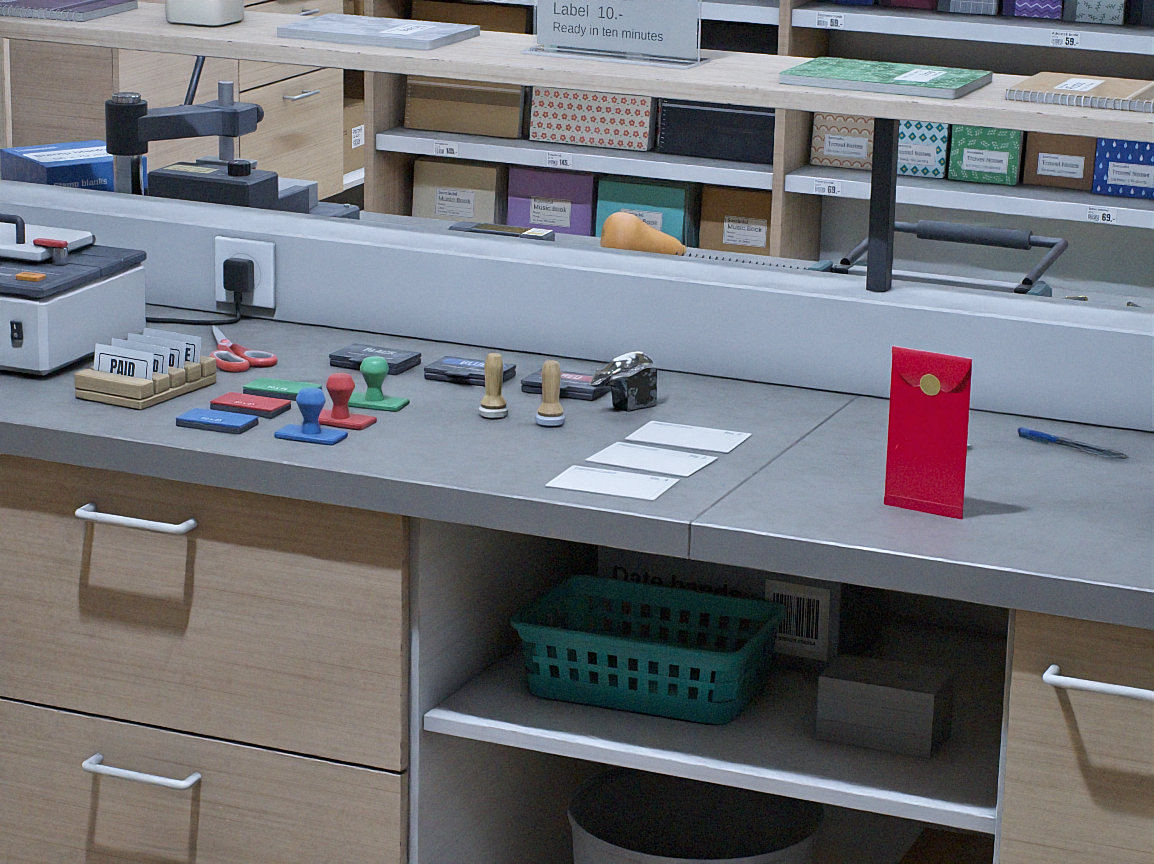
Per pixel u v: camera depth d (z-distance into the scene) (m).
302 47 3.571
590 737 3.169
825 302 3.447
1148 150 5.222
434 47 3.578
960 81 3.347
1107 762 2.888
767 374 3.498
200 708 3.302
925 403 3.000
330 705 3.232
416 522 3.155
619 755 3.138
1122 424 3.340
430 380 3.487
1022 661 2.897
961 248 5.519
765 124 5.470
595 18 3.540
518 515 3.058
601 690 3.240
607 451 3.210
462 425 3.304
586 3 3.541
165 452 3.212
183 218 3.784
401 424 3.303
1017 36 5.151
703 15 5.372
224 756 3.305
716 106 5.504
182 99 7.658
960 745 3.169
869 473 3.157
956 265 5.531
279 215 3.814
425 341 3.665
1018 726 2.916
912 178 5.375
